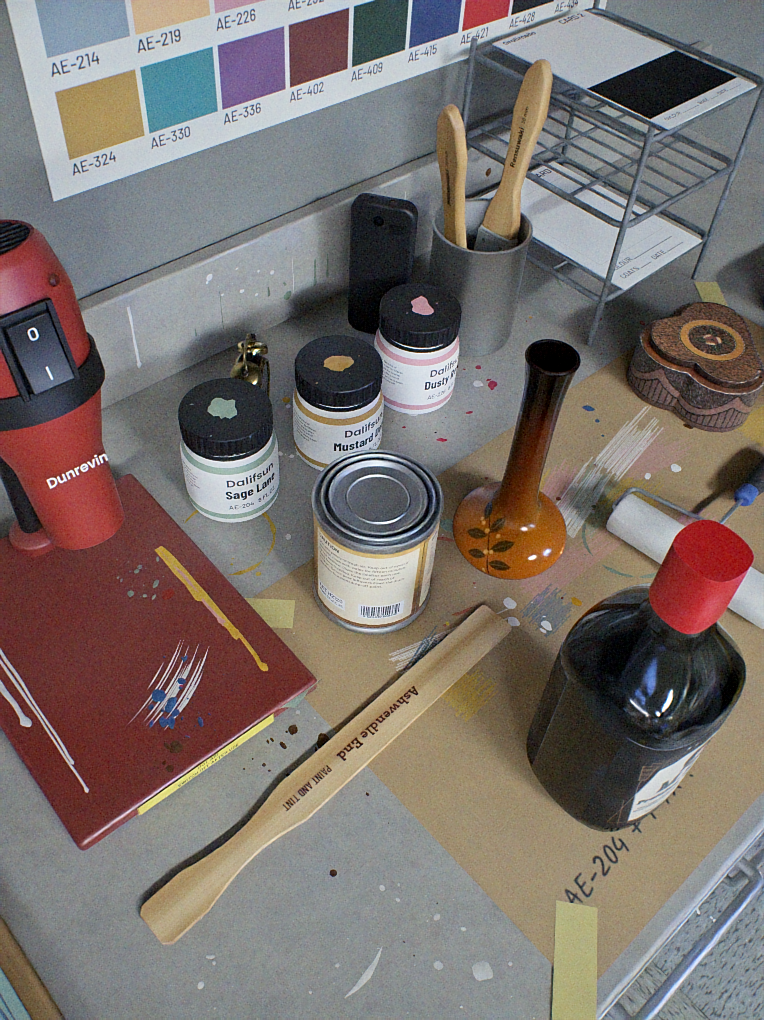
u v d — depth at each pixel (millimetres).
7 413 410
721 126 1254
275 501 716
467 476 742
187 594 636
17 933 504
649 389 800
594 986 500
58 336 402
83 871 527
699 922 1398
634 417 798
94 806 536
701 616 422
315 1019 484
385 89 794
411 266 788
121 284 722
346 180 829
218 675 596
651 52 798
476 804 564
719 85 762
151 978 493
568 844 551
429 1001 492
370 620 627
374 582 592
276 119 732
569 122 949
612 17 854
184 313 768
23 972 480
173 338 777
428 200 894
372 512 585
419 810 560
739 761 591
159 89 646
